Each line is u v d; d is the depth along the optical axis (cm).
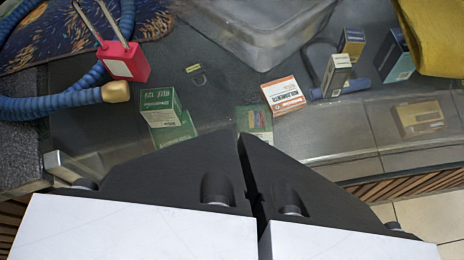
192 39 72.2
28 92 30.5
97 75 29.3
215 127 71.4
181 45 72.1
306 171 10.0
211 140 10.3
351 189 76.2
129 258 5.4
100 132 48.4
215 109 71.6
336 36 72.9
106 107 52.7
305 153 71.5
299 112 71.9
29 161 30.2
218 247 6.0
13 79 30.5
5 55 30.4
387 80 52.2
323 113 72.0
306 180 9.4
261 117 70.8
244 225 6.5
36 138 30.4
